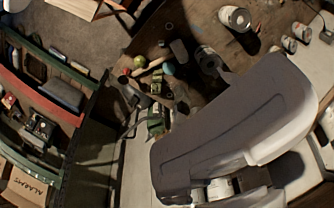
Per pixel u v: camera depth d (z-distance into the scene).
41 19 0.873
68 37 1.177
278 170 0.325
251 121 0.074
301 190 0.172
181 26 0.481
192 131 0.119
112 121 2.420
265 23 0.413
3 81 0.467
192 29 0.490
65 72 1.065
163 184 0.114
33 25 0.878
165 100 0.798
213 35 0.505
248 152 0.062
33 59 0.837
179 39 0.499
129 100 1.048
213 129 0.099
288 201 0.196
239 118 0.082
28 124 0.625
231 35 0.495
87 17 0.441
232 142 0.081
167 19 0.459
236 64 0.611
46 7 0.787
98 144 1.935
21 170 0.369
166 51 0.569
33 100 0.663
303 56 0.362
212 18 0.446
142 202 0.893
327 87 0.202
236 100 0.091
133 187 1.115
